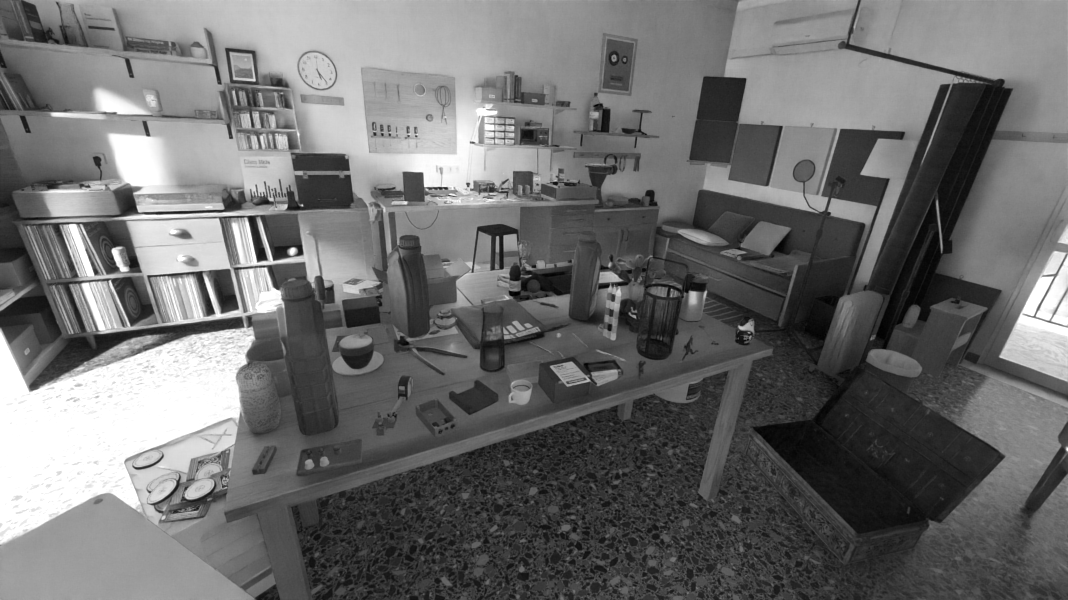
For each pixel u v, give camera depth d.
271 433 1.066
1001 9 2.969
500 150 3.978
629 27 4.154
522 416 1.185
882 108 3.645
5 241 2.634
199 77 2.831
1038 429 2.599
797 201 4.384
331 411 1.068
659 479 2.047
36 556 0.655
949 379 3.090
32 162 2.611
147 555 0.667
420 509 1.812
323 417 1.055
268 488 0.914
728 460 2.193
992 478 2.189
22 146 2.569
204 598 0.615
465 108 3.698
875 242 3.828
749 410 2.599
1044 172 2.901
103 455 1.976
